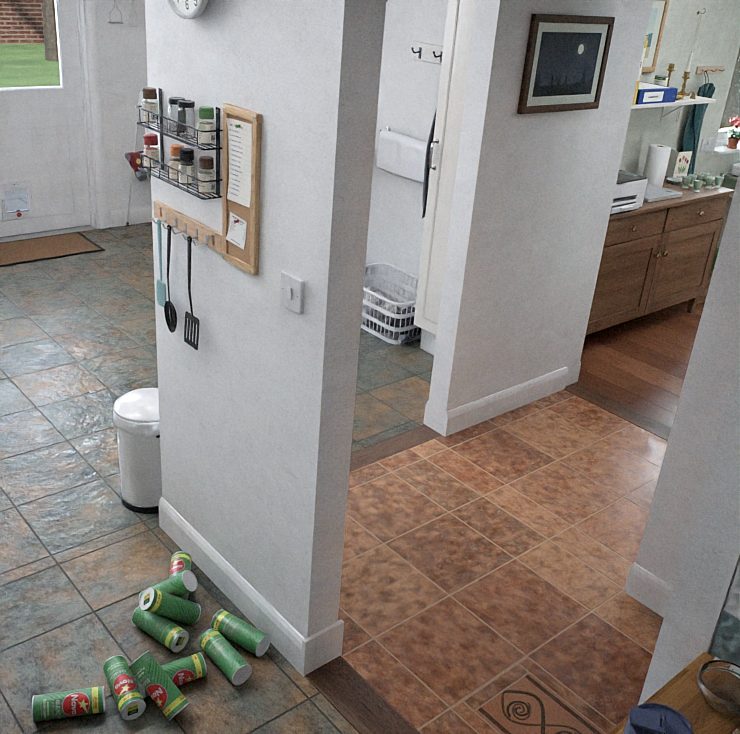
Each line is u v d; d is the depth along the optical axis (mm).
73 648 2464
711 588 1343
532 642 2633
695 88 5146
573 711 2399
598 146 3677
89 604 2631
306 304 2017
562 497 3370
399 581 2841
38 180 5652
